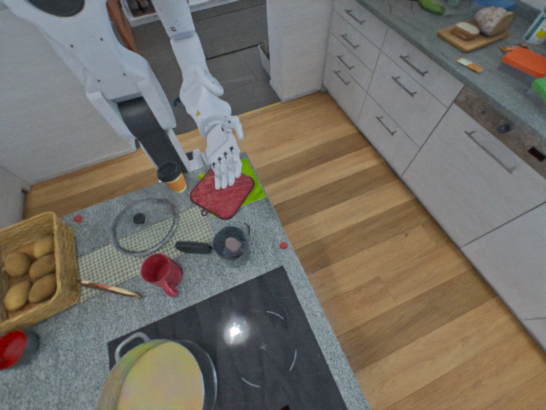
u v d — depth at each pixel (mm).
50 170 2080
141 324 701
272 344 659
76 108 1776
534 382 1321
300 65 2221
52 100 1677
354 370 1381
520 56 1110
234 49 2957
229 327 684
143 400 575
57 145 1935
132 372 602
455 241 1693
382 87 1707
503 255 1335
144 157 2205
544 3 1275
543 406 1273
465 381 1336
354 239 1750
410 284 1588
